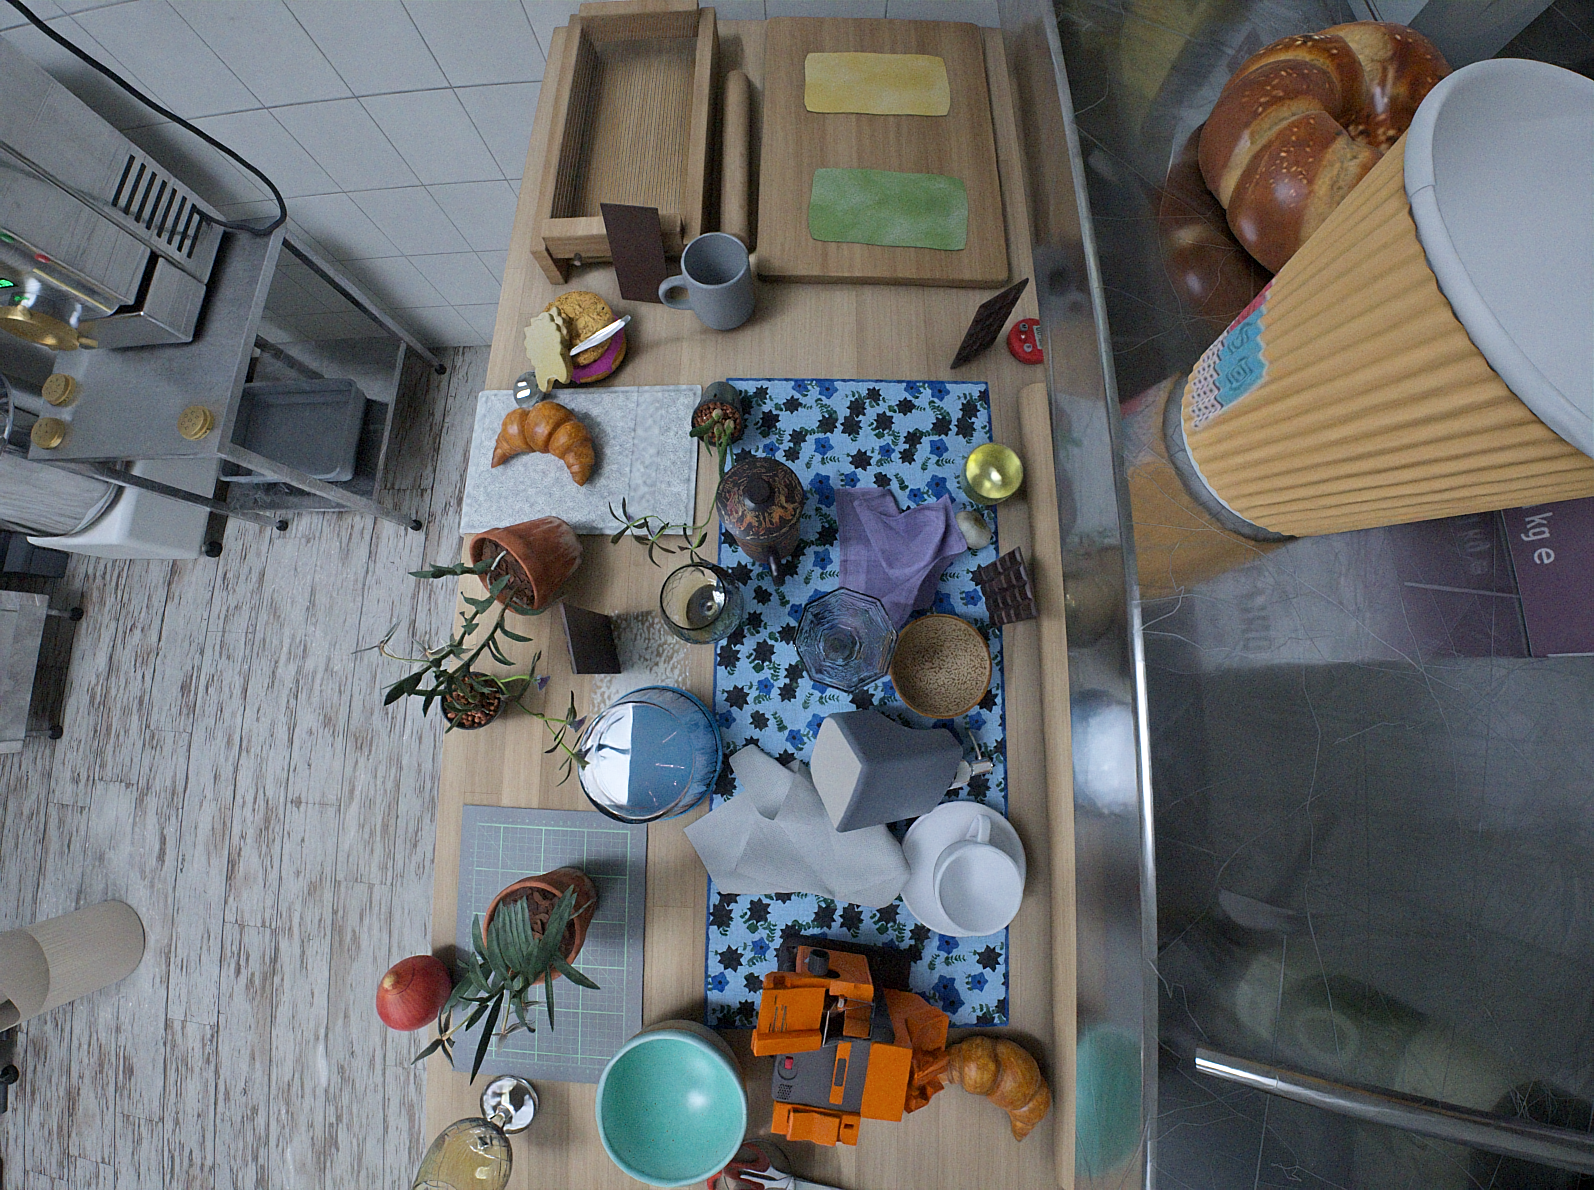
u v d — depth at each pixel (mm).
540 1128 514
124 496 1267
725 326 639
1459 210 104
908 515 580
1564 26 185
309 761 1438
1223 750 137
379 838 1404
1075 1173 151
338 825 1409
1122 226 164
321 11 721
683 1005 537
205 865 1385
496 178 1054
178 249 920
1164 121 172
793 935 541
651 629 602
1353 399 95
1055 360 188
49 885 1366
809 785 546
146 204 855
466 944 543
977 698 534
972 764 549
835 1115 430
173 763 1432
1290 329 106
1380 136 149
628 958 542
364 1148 1263
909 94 707
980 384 651
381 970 1345
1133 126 171
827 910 552
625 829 564
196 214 946
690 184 630
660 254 611
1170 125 172
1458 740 137
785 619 603
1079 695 171
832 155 690
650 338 663
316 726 1454
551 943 373
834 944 537
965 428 641
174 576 1528
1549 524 135
